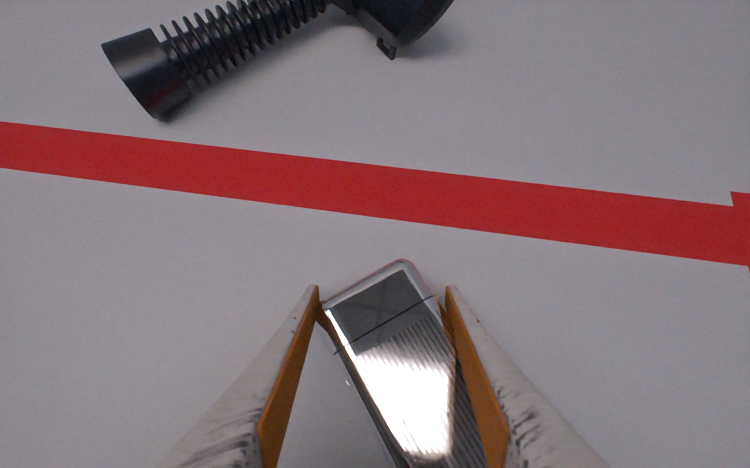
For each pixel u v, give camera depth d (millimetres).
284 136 233
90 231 214
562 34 256
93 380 181
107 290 199
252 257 203
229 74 256
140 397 177
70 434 173
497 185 212
